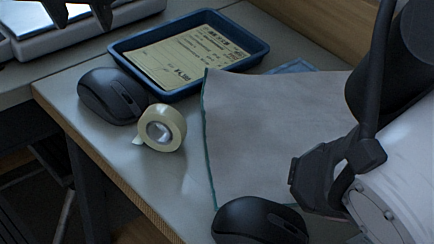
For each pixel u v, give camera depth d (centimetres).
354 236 57.6
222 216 54.9
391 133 24.0
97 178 85.2
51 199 174.8
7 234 130.9
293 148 65.2
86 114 69.1
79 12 75.6
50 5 51.0
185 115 69.4
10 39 73.2
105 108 66.5
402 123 24.1
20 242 129.5
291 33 82.1
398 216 22.3
